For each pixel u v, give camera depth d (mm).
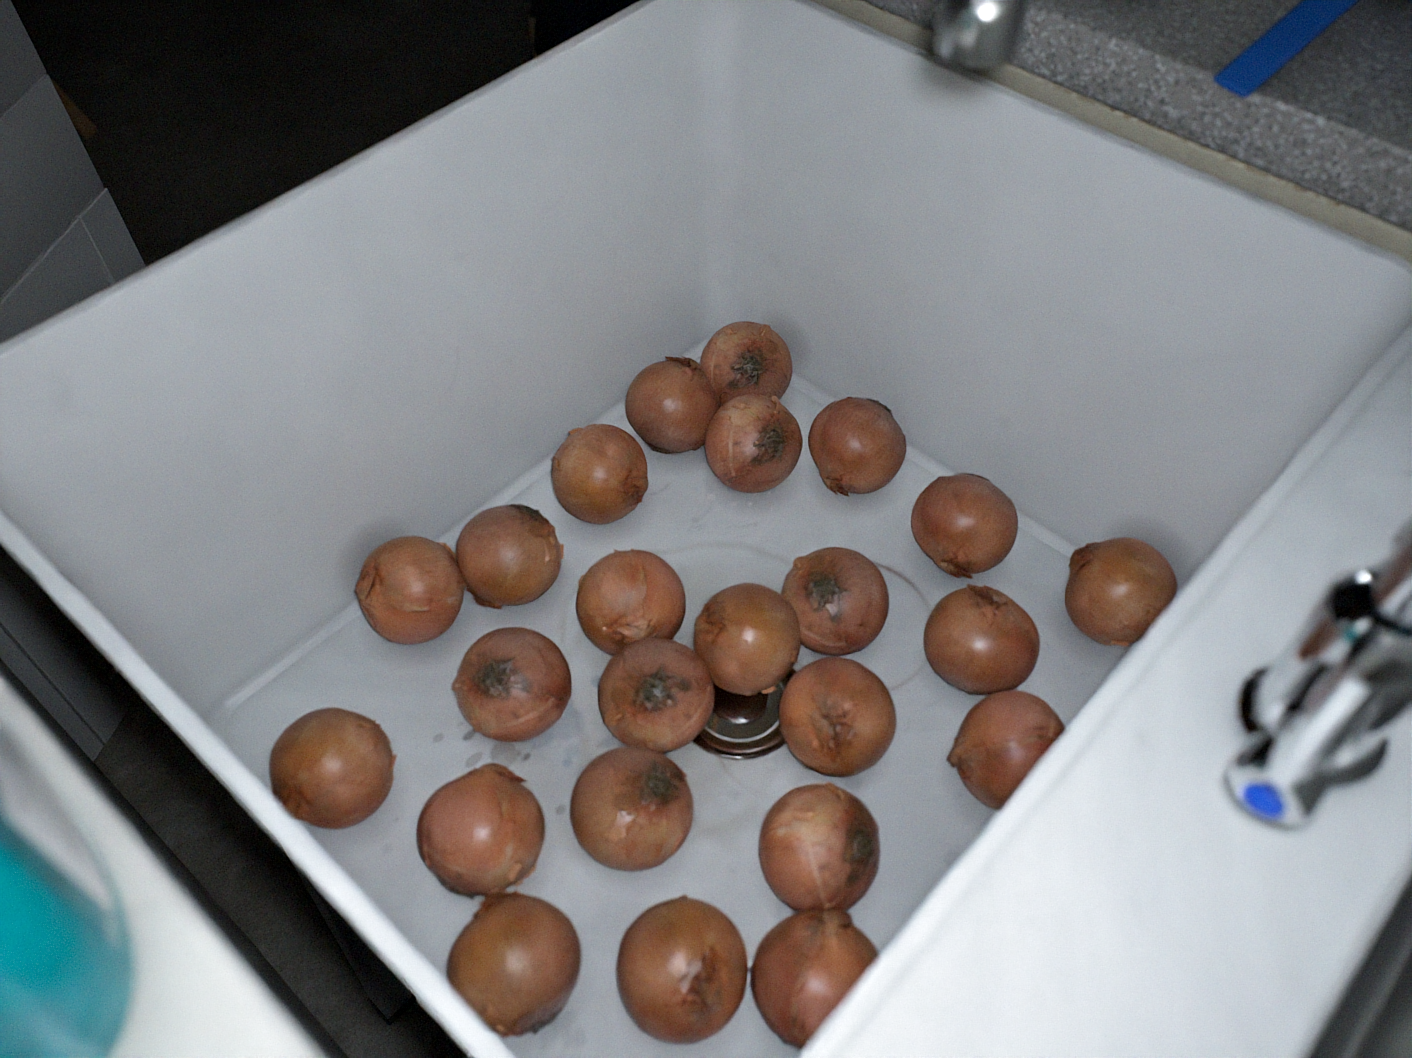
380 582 806
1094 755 449
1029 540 902
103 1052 325
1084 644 844
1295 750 357
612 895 735
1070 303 773
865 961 646
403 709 817
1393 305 629
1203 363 730
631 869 711
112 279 1280
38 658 1276
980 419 886
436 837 687
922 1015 392
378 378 777
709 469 949
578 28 1969
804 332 970
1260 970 400
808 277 930
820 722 729
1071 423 828
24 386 605
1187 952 404
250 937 1275
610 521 888
